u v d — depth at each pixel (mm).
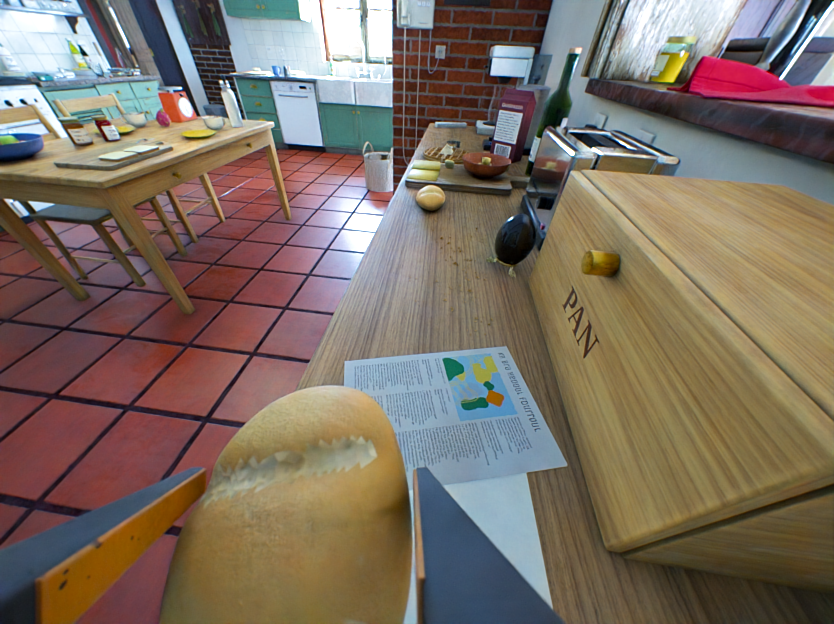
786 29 659
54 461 1061
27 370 1343
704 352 159
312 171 3697
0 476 1018
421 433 284
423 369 342
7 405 1213
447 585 52
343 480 81
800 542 150
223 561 71
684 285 180
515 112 950
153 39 3852
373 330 388
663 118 657
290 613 65
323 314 1711
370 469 86
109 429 1159
